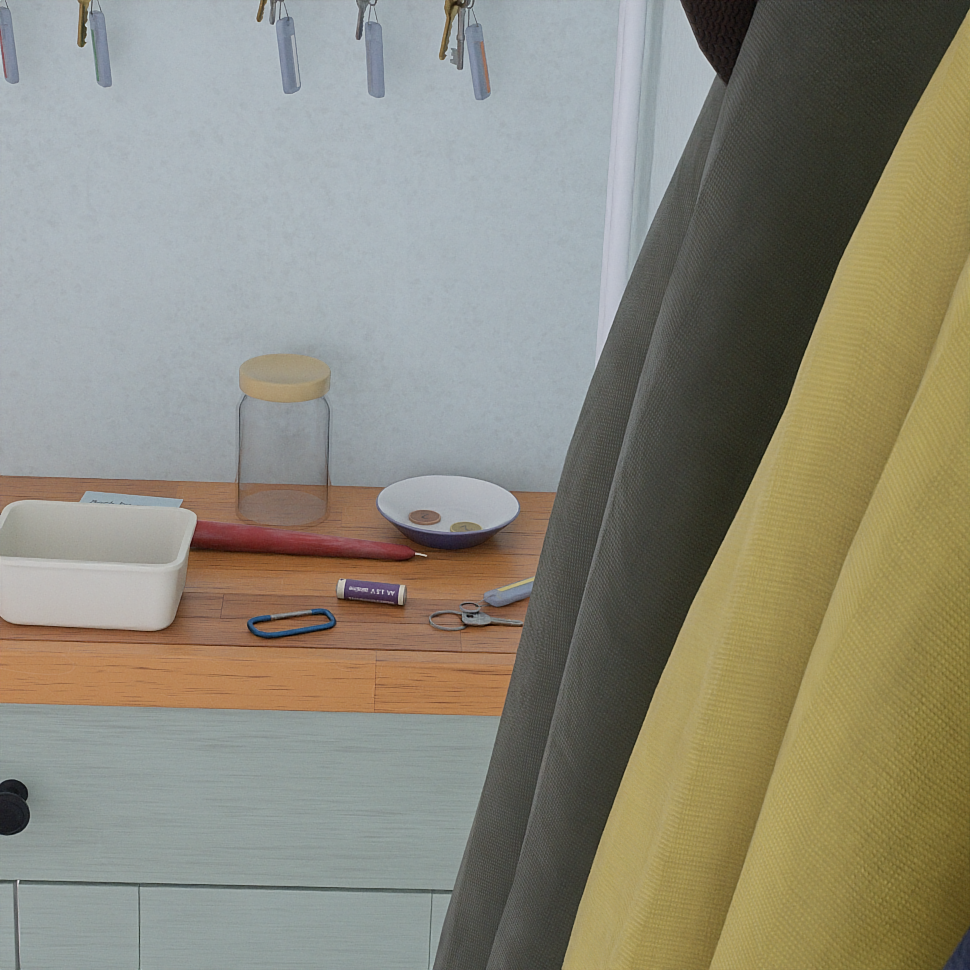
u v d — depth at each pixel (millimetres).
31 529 1768
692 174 740
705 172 671
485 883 837
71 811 1730
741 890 497
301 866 1754
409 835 1747
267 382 1829
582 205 1873
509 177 1863
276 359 1877
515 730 818
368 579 1800
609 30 1822
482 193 1867
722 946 501
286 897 1764
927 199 491
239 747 1715
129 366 1912
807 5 639
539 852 725
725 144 656
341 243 1879
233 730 1709
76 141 1841
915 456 466
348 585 1760
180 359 1911
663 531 678
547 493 1960
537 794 728
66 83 1824
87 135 1840
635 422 685
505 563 1836
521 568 1830
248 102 1834
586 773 705
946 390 462
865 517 478
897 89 645
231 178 1856
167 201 1862
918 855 475
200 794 1728
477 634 1727
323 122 1842
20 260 1876
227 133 1843
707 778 540
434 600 1773
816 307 666
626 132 1711
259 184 1859
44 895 1756
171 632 1707
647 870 562
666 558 680
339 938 1779
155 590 1686
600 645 694
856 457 509
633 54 1690
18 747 1709
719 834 541
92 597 1690
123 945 1775
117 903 1761
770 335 663
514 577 1815
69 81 1823
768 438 674
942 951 480
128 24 1808
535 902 727
